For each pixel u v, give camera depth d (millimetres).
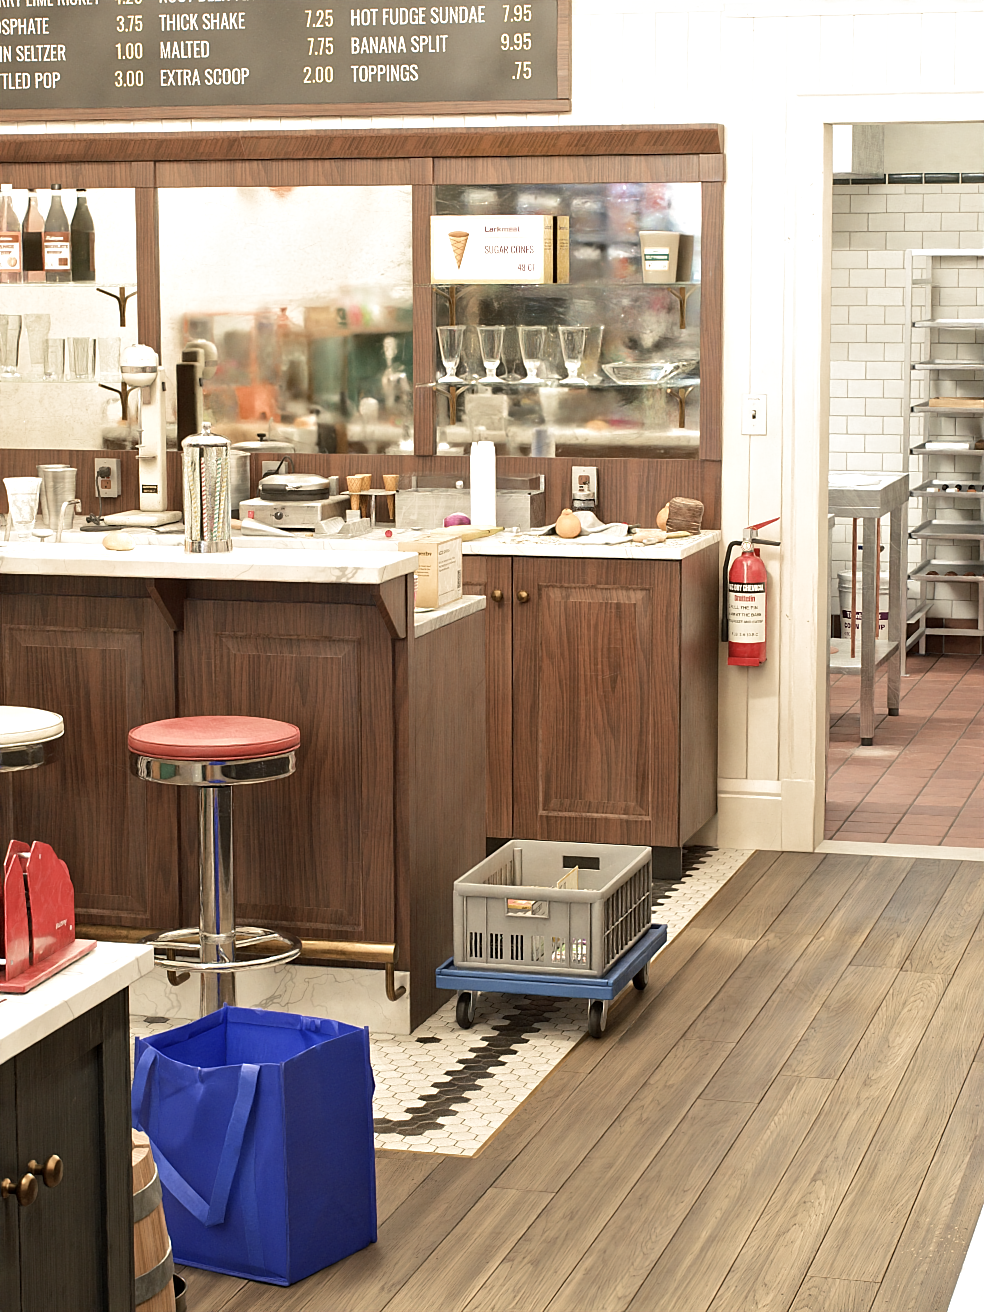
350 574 5970
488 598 7847
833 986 6716
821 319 8037
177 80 8434
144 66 8456
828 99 7937
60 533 6620
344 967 6337
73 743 6423
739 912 7478
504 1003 6572
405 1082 5944
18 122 8615
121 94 8487
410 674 6224
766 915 7442
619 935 6403
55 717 6073
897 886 7781
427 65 8224
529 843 6747
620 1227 5051
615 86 8109
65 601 6381
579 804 7858
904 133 12090
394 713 6221
